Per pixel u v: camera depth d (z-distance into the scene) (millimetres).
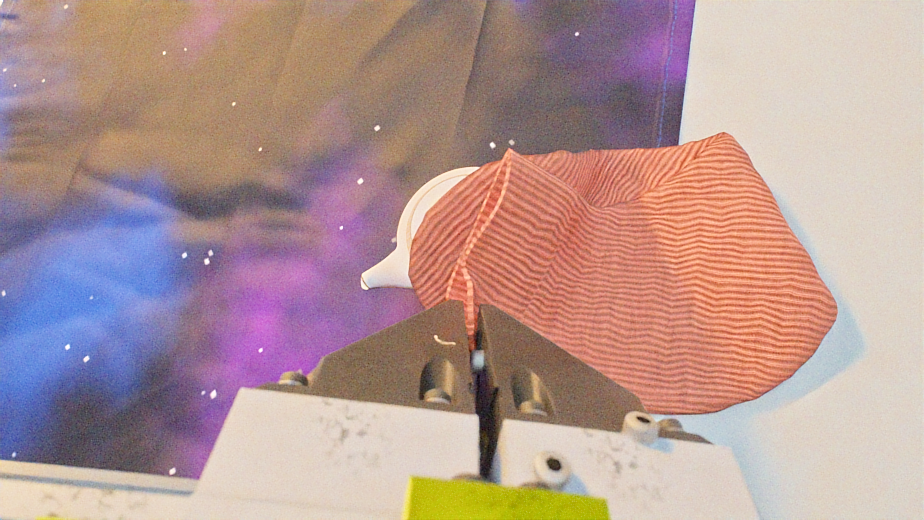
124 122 278
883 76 219
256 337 232
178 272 248
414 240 173
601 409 115
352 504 86
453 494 78
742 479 100
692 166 207
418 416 101
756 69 229
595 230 207
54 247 263
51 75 296
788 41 230
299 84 265
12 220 272
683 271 202
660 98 232
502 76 248
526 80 245
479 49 254
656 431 103
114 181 268
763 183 202
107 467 227
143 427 229
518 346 140
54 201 271
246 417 96
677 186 208
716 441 192
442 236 173
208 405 227
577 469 97
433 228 172
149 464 224
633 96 234
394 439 97
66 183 273
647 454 102
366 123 253
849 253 202
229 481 87
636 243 208
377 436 97
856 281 199
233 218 251
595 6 250
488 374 131
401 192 239
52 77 295
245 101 269
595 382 127
